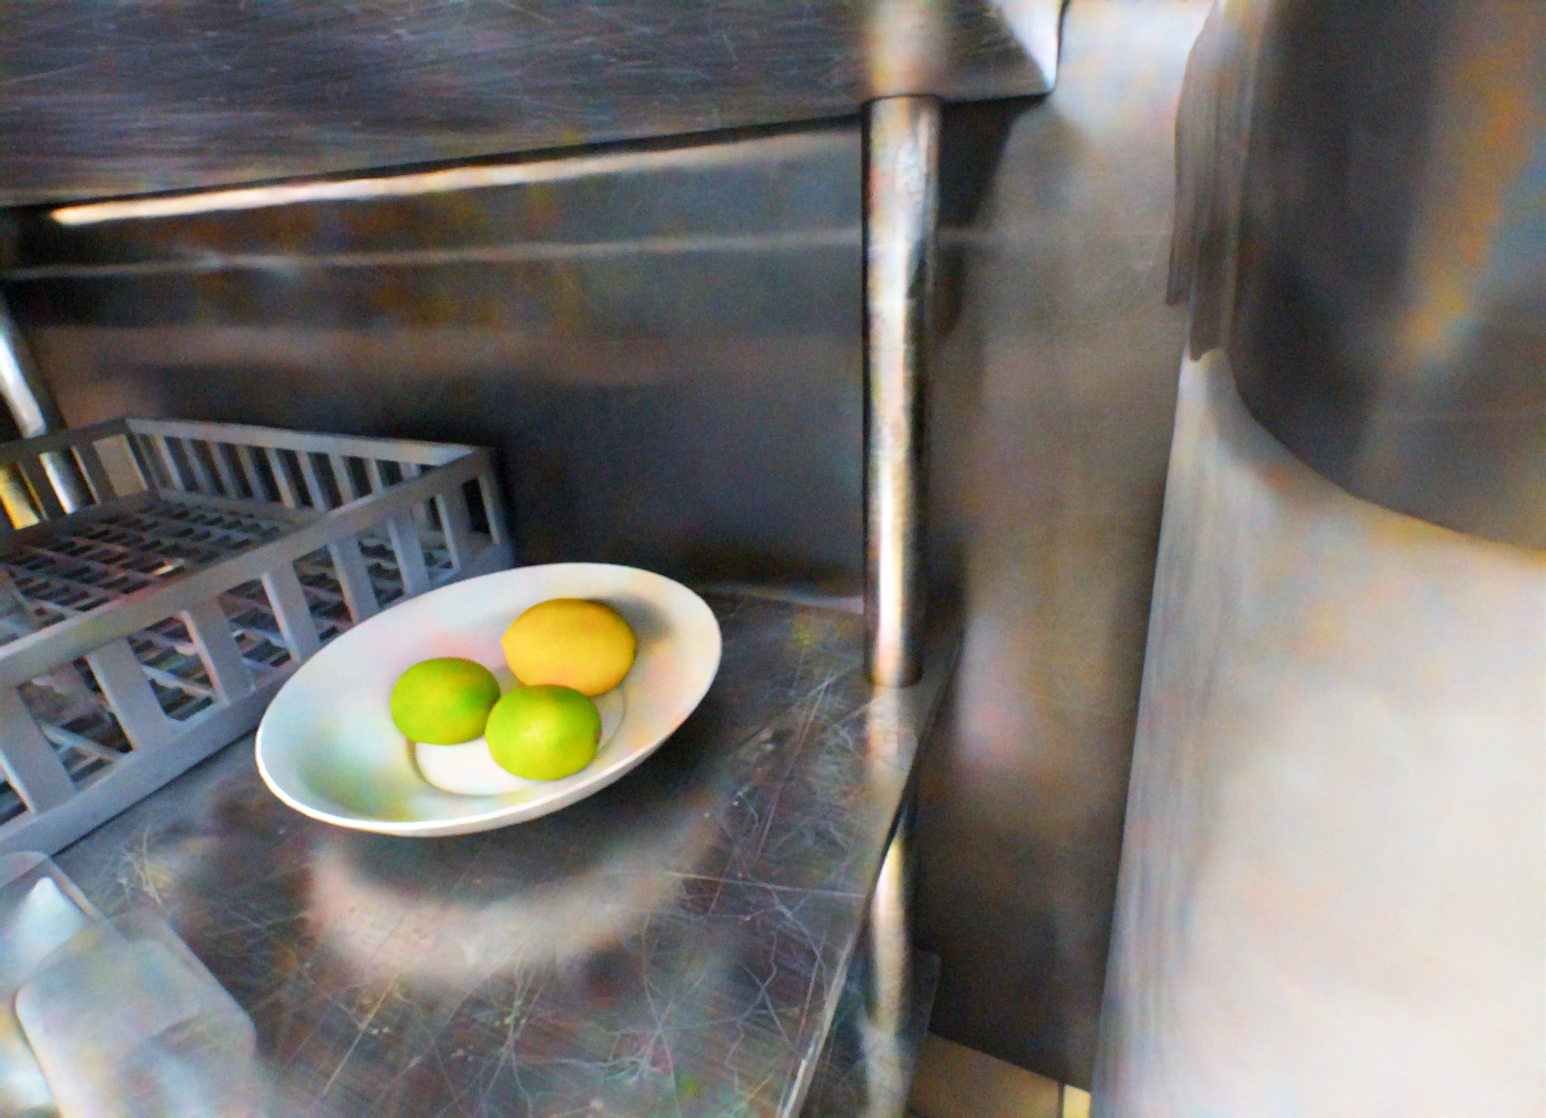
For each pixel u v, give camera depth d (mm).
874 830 329
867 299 344
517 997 268
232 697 411
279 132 296
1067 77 355
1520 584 94
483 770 374
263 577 423
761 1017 256
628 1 144
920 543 390
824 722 399
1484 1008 119
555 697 351
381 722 397
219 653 401
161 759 380
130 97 207
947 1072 653
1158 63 340
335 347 638
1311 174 94
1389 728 112
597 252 497
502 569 593
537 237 511
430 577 583
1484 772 104
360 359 631
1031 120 368
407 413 635
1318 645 119
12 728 325
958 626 500
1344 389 96
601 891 308
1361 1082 137
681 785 362
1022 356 414
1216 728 157
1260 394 111
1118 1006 323
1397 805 114
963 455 451
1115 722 482
